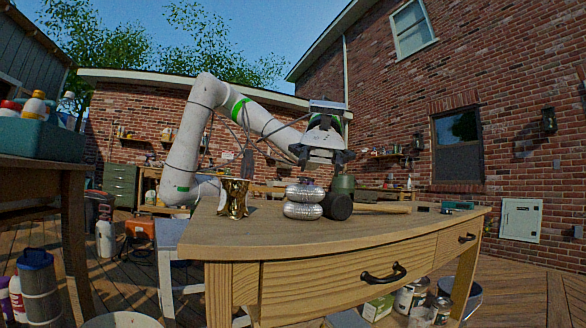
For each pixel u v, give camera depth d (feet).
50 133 0.942
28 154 0.757
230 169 11.633
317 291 0.885
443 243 1.411
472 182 6.531
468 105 6.869
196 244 0.619
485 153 5.982
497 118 5.442
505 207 4.834
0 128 0.615
